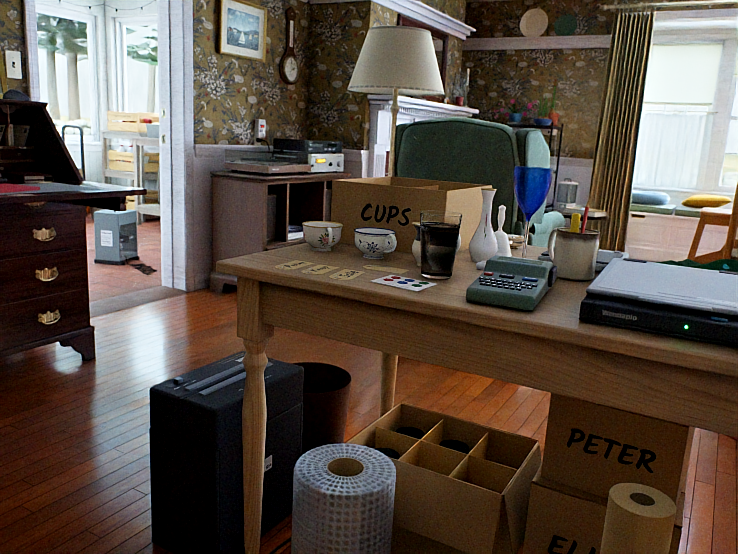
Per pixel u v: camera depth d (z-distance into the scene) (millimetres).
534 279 1073
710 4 5173
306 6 4481
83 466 1869
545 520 1377
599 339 905
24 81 2816
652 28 5406
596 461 1324
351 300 1148
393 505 1369
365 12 4318
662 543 976
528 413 2408
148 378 2538
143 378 2535
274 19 4206
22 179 2453
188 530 1465
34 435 2035
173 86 3651
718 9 5264
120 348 2854
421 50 2780
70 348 2820
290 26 4324
